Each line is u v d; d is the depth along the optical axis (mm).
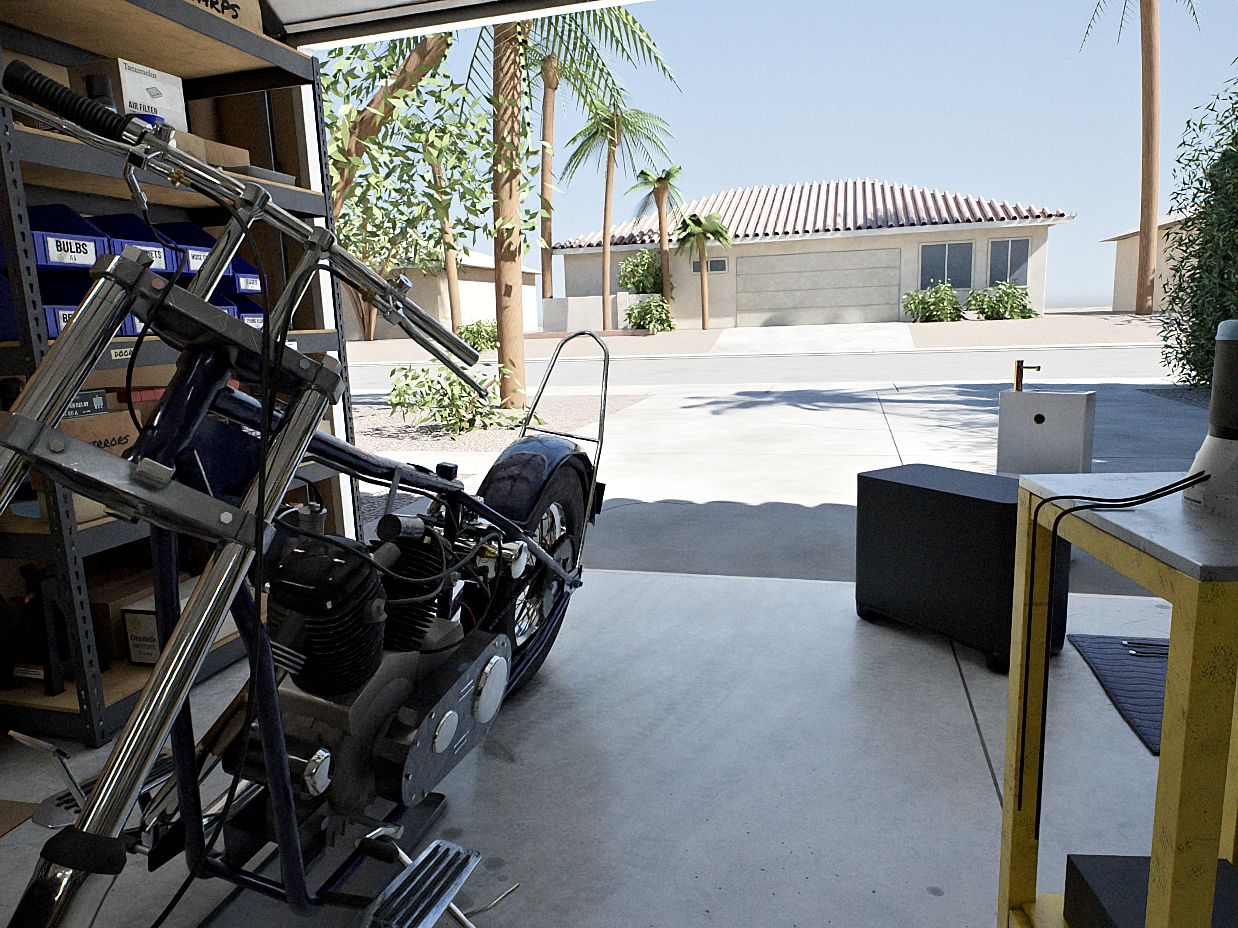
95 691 2129
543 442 2109
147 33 2504
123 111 2316
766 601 2886
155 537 968
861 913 1379
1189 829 757
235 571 861
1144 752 1834
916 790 1724
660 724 2044
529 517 1901
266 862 1552
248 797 1470
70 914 722
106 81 2137
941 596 2371
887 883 1448
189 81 2987
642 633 2637
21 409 772
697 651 2479
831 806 1679
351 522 3521
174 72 2885
